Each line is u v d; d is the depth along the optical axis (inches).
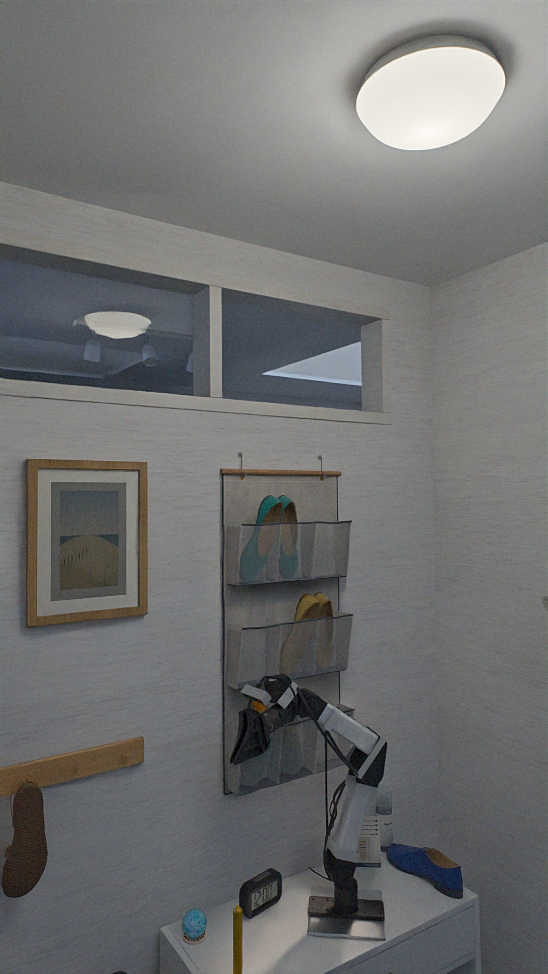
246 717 65.28
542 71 46.27
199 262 72.03
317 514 79.39
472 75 43.07
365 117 47.63
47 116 50.97
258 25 41.48
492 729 82.21
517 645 79.16
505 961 80.65
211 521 71.89
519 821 78.91
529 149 56.31
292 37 42.55
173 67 45.33
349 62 44.96
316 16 40.78
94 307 100.03
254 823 73.76
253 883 68.70
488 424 83.02
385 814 80.47
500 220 70.29
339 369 165.61
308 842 77.67
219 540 72.36
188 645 69.96
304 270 79.82
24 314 103.65
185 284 72.19
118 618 65.87
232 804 72.31
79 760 62.77
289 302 78.95
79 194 63.60
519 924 78.96
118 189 62.60
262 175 60.06
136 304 98.60
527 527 78.09
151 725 67.46
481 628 83.69
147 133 53.24
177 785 68.84
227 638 72.05
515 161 58.22
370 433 84.87
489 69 43.40
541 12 40.82
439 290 90.29
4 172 59.47
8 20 41.11
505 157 57.52
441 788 89.27
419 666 88.38
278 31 42.01
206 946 64.04
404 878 75.02
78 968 62.92
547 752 75.75
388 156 57.03
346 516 82.29
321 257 80.17
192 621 70.30
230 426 73.55
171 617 68.99
